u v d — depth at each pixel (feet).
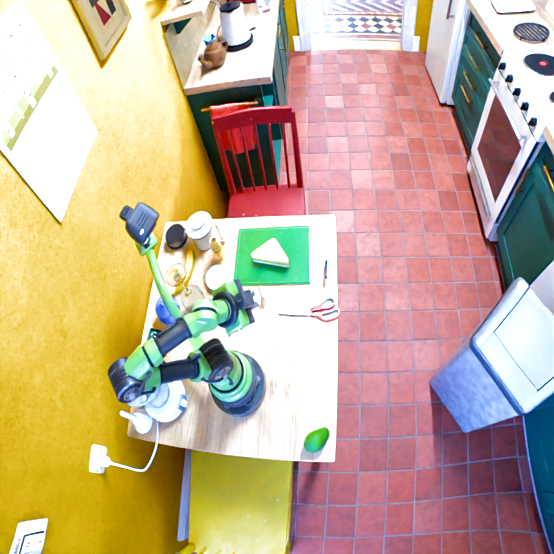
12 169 2.069
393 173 7.432
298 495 5.092
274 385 3.512
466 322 5.708
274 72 6.323
